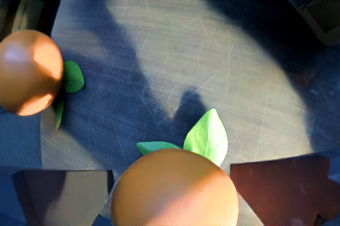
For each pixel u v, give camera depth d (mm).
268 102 149
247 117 157
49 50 150
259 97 151
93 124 208
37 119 1109
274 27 136
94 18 186
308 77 133
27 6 905
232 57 152
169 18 162
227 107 161
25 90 133
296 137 145
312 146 140
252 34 143
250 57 147
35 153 1144
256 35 142
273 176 69
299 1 88
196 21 156
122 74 186
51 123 235
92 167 221
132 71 182
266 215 71
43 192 50
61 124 227
